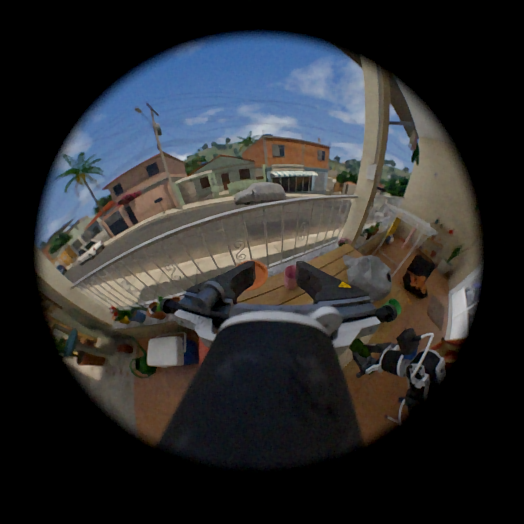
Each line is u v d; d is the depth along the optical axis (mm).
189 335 893
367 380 345
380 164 409
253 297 487
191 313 59
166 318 622
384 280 323
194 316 57
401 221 1591
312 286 95
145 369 430
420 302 573
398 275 1010
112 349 470
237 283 104
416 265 759
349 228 893
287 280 445
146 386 348
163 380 465
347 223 898
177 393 404
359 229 820
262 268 354
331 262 580
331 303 54
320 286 78
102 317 383
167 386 430
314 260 607
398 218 681
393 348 108
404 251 1320
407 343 61
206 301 51
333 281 76
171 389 418
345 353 236
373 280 347
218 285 64
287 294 473
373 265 417
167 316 636
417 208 1063
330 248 1042
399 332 508
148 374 432
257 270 354
